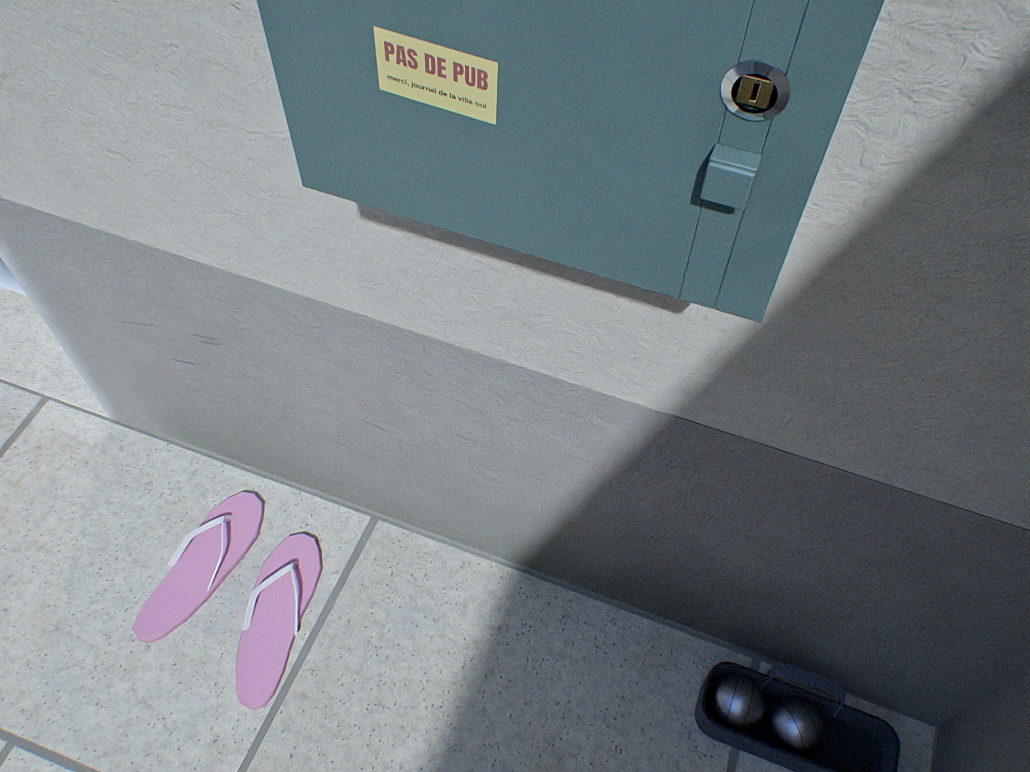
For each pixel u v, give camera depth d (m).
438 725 1.258
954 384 0.747
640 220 0.526
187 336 1.182
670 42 0.430
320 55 0.517
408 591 1.363
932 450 0.822
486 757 1.237
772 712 1.219
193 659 1.304
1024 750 1.004
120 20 0.772
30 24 0.818
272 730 1.253
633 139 0.482
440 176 0.558
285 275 0.986
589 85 0.465
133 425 1.508
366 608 1.348
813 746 1.193
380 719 1.262
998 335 0.691
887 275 0.684
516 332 0.913
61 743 1.241
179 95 0.819
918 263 0.665
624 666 1.306
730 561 1.122
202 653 1.309
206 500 1.442
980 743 1.120
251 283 1.022
